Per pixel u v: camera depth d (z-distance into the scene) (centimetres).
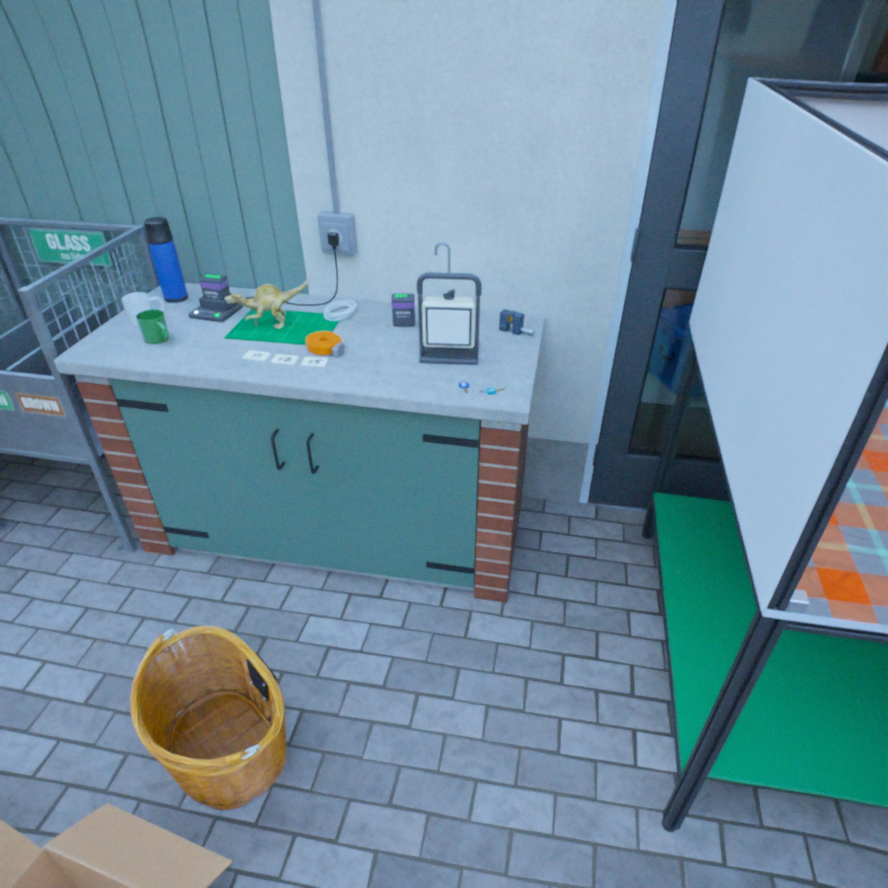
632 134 171.0
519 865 147.2
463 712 178.3
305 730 173.4
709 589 186.4
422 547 200.4
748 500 115.0
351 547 206.1
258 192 199.3
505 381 171.2
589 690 184.4
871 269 77.8
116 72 184.7
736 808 158.1
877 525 118.2
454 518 190.4
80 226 212.3
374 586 214.3
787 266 109.0
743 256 138.1
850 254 84.3
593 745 171.3
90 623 200.3
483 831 153.3
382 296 211.8
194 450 191.8
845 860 149.0
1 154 205.6
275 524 205.5
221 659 175.7
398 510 192.5
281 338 188.1
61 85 189.6
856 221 83.4
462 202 189.2
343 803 158.1
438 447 175.2
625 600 211.4
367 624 201.7
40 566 219.0
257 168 194.9
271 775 158.0
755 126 139.5
